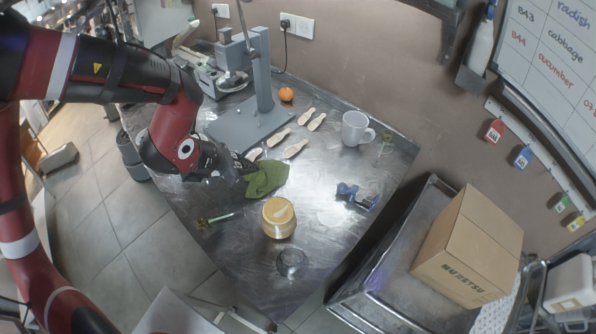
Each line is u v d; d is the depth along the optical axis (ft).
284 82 3.368
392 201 3.399
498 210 1.391
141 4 2.953
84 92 0.591
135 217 4.939
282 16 2.675
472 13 1.127
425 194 2.288
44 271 0.507
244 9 3.063
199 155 1.538
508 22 0.847
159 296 1.569
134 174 5.349
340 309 3.426
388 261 1.861
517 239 1.171
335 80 2.846
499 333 1.013
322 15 2.319
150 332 1.306
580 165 0.644
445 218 1.687
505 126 1.461
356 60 2.434
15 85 0.230
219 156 1.782
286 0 2.478
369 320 2.383
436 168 2.457
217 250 1.845
